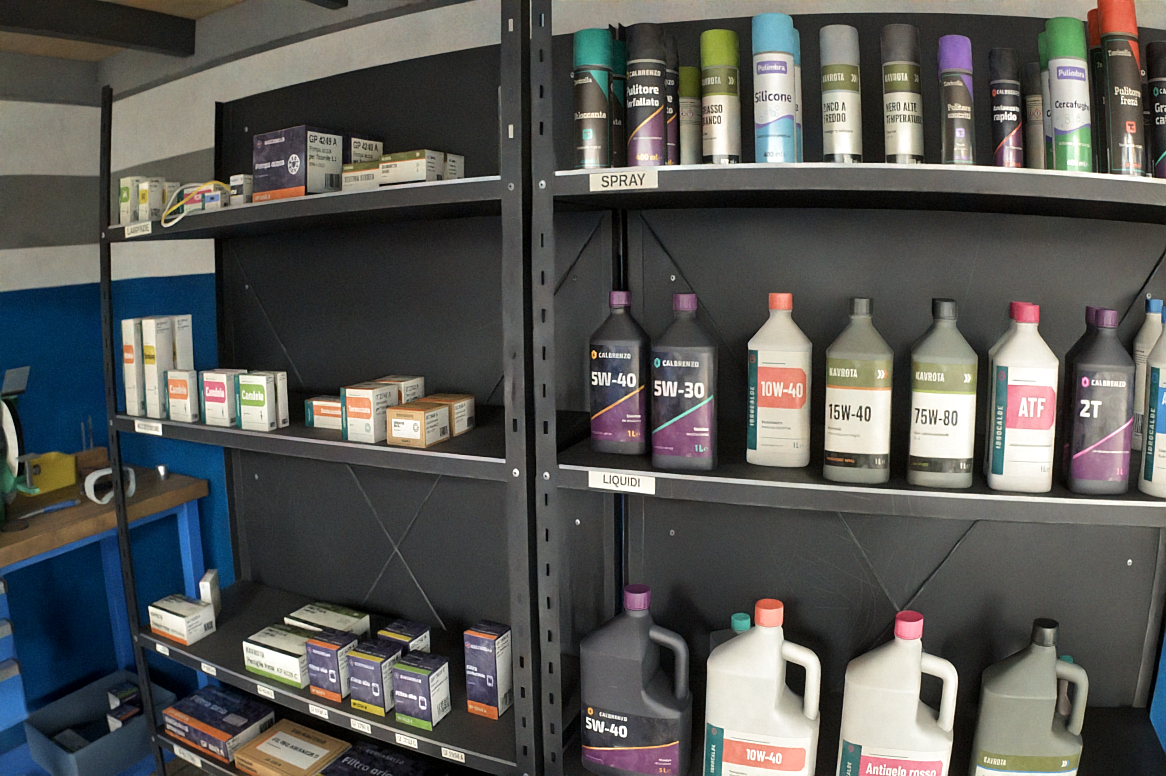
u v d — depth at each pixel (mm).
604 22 1699
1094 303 1359
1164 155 1001
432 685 1538
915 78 1152
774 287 1608
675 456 1277
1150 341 1234
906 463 1276
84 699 2217
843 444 1175
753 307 1629
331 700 1628
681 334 1257
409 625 1742
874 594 1590
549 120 1270
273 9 1960
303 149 1497
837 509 1167
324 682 1633
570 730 1578
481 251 1849
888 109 1177
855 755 1214
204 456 2315
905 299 1510
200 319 2262
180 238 1931
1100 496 1027
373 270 1969
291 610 2072
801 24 1524
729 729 1290
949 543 1520
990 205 1234
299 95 2011
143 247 2347
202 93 2182
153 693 2323
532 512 1380
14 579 2124
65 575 2328
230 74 2130
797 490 1187
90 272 2417
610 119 1287
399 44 1900
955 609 1526
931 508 1112
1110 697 1402
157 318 1769
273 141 1526
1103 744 1279
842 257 1549
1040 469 1065
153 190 1713
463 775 1850
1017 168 1012
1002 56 1074
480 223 1842
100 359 2478
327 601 2149
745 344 1643
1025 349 1061
